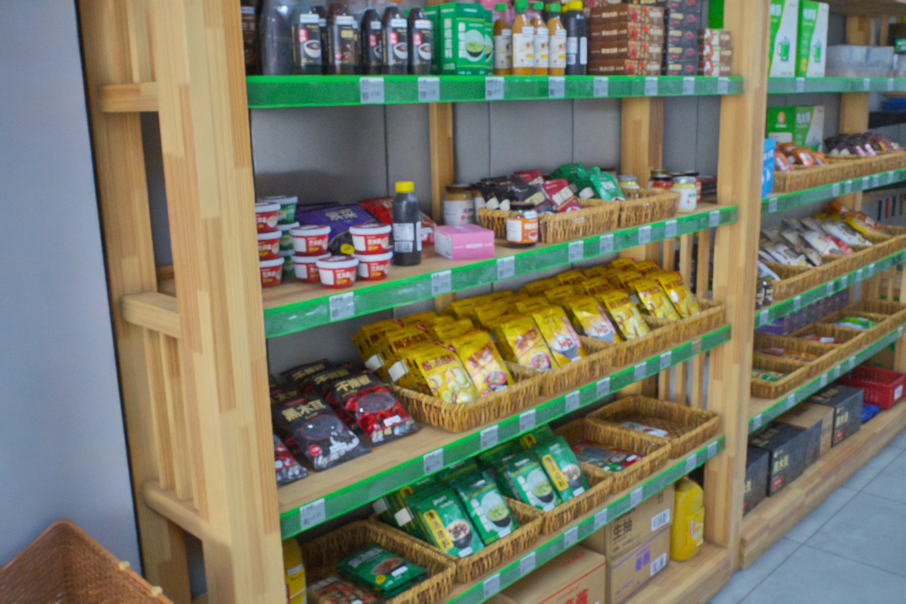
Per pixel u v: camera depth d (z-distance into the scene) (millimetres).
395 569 2096
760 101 2739
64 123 1515
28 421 1544
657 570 2884
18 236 1486
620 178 2716
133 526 1723
